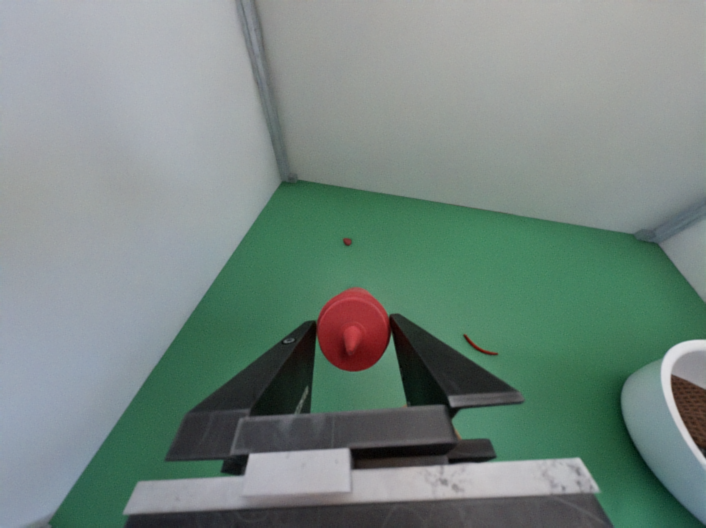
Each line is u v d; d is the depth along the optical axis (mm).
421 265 633
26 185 253
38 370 293
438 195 779
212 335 507
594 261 652
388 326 150
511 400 55
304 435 50
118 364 393
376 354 134
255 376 78
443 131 615
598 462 388
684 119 485
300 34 523
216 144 510
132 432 402
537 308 560
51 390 310
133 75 330
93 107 295
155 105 368
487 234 710
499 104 540
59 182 278
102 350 363
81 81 279
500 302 568
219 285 584
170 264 455
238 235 659
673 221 651
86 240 315
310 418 53
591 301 574
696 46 406
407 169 729
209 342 497
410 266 630
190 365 469
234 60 512
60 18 253
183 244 476
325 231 706
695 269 607
